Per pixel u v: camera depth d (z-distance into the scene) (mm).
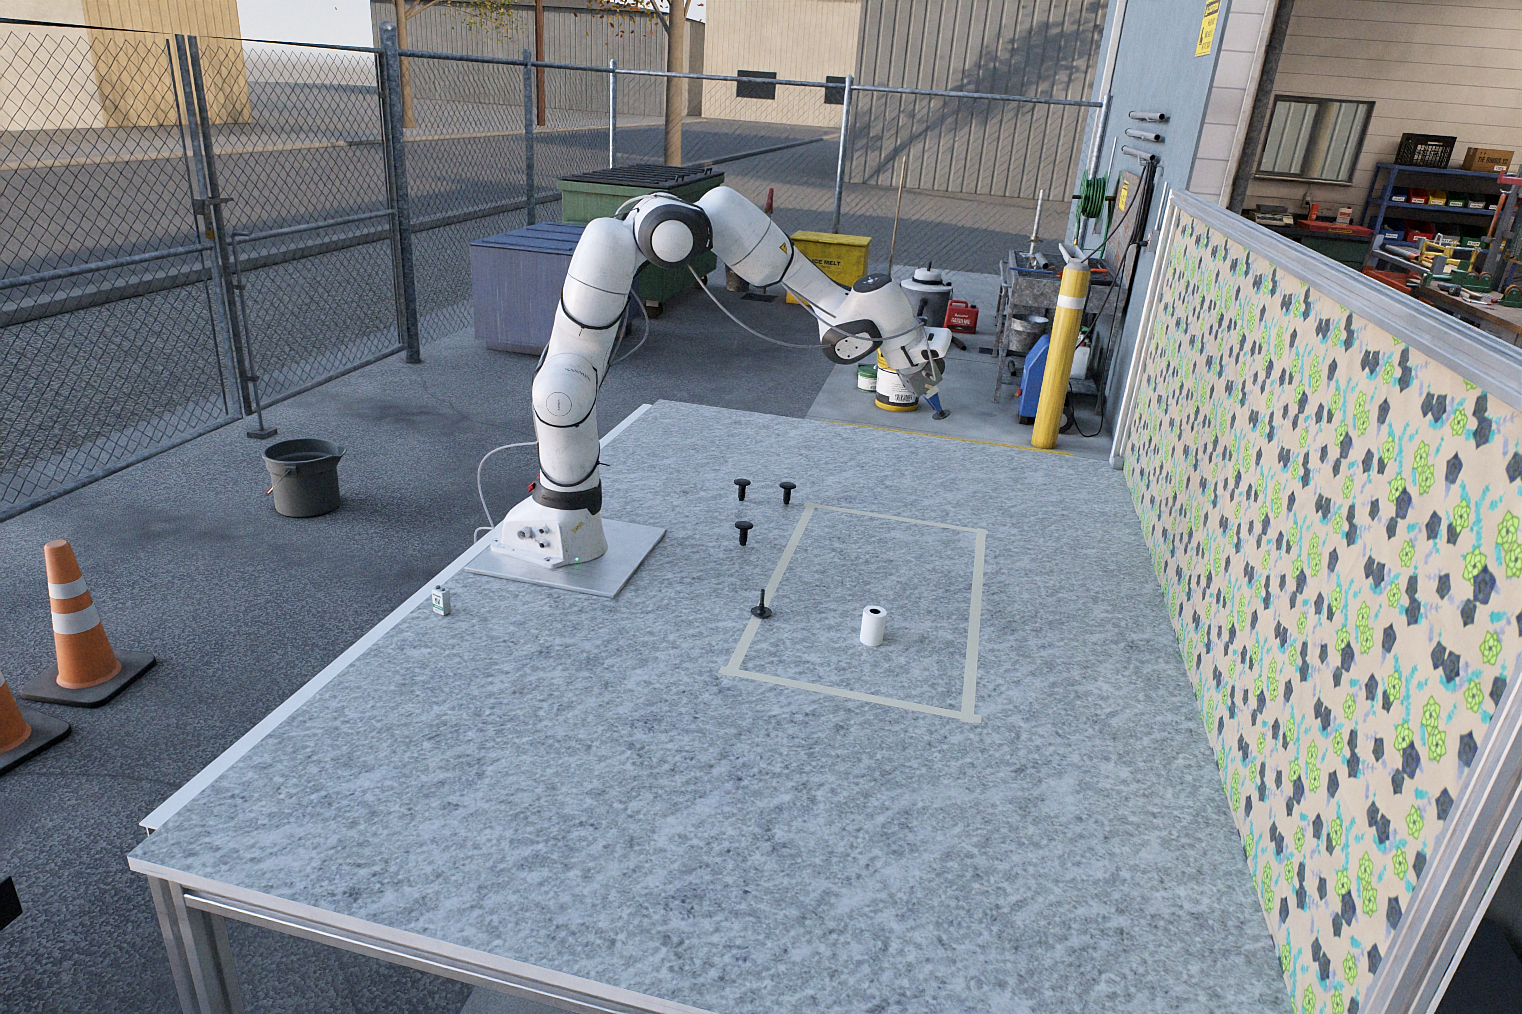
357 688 1419
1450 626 823
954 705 1479
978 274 10751
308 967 2020
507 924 1045
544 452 1745
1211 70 4500
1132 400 2458
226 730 2709
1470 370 797
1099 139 8060
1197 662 1560
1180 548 1784
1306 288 1316
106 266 3826
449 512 4131
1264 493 1361
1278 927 1079
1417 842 821
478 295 6274
